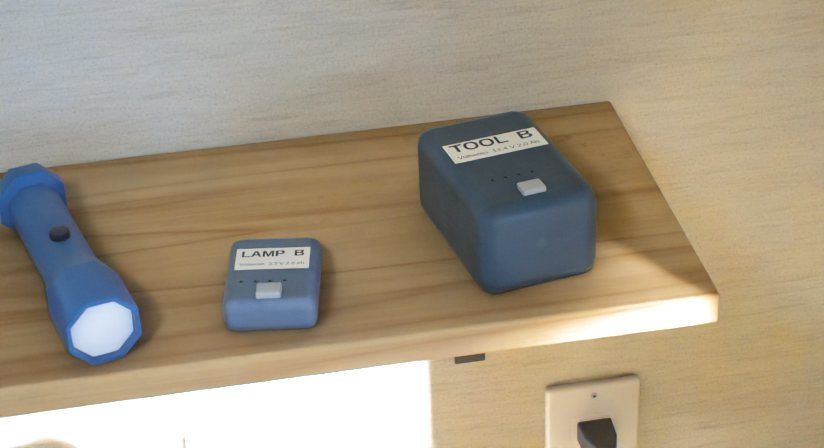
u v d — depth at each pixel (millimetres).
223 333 1072
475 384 1393
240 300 1061
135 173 1228
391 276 1114
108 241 1160
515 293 1094
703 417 1445
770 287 1393
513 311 1078
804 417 1461
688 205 1344
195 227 1169
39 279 1127
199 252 1145
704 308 1088
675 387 1426
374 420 1395
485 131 1137
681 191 1337
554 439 1422
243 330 1070
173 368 1049
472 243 1082
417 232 1154
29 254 1123
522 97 1277
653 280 1099
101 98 1226
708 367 1421
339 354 1062
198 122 1247
